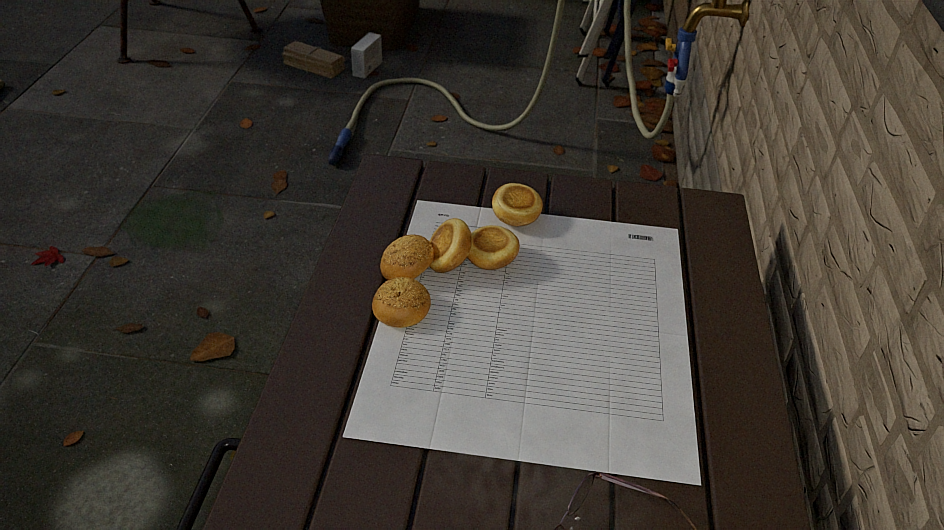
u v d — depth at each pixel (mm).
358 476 840
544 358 971
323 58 2681
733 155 1662
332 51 2843
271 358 1752
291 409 902
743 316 1042
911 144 854
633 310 1040
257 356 1755
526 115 2379
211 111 2508
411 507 819
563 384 941
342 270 1080
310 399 914
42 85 2592
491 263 1057
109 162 2283
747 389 949
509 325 1011
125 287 1902
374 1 2725
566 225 1168
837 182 1052
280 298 1893
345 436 875
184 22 2972
